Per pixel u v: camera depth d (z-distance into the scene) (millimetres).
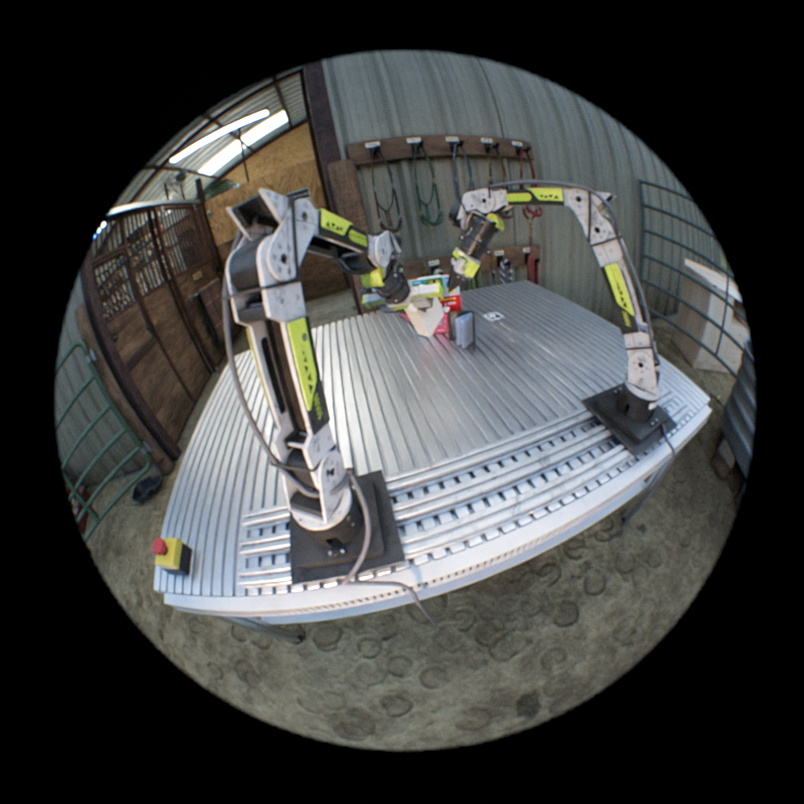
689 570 591
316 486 342
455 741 373
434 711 534
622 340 785
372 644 798
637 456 455
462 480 513
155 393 1785
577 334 862
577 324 905
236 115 2347
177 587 365
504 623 787
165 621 746
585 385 650
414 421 677
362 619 885
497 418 621
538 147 1138
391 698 601
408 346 948
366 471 567
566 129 1028
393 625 855
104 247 2435
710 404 1243
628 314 393
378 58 604
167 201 1750
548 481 475
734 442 753
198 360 2628
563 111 932
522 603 832
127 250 1315
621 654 479
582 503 421
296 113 3909
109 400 1119
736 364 1258
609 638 578
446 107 934
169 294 2137
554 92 782
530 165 1159
